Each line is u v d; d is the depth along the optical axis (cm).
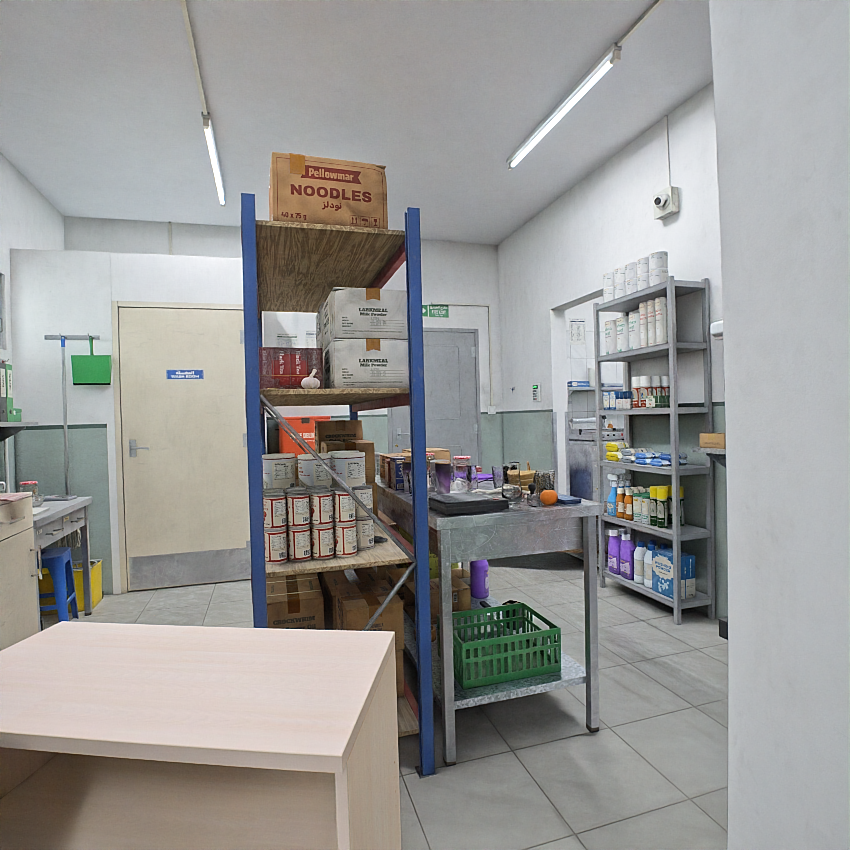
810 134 46.4
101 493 359.3
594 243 391.4
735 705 56.2
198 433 377.5
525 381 504.4
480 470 289.8
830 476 45.9
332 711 81.2
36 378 347.9
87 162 351.1
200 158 353.0
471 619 218.1
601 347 591.9
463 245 544.0
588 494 517.2
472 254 546.9
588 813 150.7
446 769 172.5
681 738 184.3
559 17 234.2
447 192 420.8
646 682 224.6
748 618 54.5
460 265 543.0
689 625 283.2
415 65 265.5
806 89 46.5
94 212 435.1
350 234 169.5
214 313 380.6
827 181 45.2
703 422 297.2
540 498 190.9
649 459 311.7
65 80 265.1
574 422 559.3
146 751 73.5
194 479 376.8
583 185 402.2
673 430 283.6
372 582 217.6
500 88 286.4
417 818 151.0
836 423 45.3
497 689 185.5
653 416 336.5
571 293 423.5
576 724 195.7
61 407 352.3
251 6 222.6
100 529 359.0
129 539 364.4
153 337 368.9
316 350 179.5
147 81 269.7
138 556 366.1
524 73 273.8
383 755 96.8
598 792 159.2
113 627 116.8
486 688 186.5
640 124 325.3
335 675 92.9
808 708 48.1
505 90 288.3
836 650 45.6
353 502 176.5
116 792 103.1
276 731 76.1
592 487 511.2
